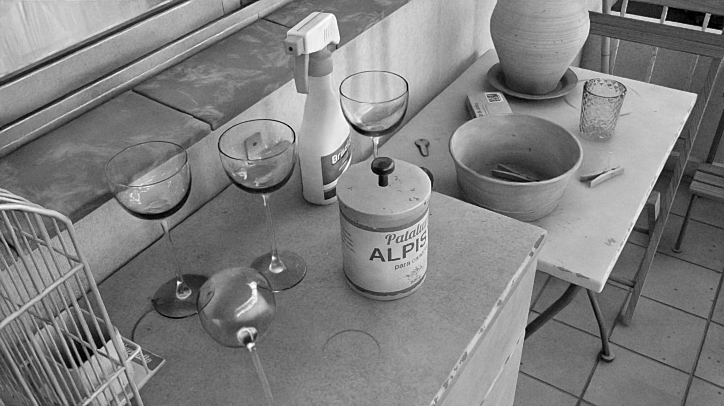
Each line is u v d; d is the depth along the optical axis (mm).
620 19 1609
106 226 700
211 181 821
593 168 1050
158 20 850
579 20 1131
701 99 1548
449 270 706
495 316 664
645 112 1180
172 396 590
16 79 717
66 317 489
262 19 957
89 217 678
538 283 1851
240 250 744
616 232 925
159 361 616
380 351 622
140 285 705
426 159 1087
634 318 1735
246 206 808
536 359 1642
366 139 1129
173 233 772
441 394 584
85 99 757
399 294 669
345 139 784
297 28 676
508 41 1157
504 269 704
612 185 1012
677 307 1760
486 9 1401
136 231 740
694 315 1740
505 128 1037
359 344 630
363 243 631
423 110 1214
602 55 1926
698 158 2143
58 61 749
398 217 605
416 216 620
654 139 1110
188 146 725
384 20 1056
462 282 691
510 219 770
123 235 725
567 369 1614
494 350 728
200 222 786
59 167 675
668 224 2031
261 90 804
